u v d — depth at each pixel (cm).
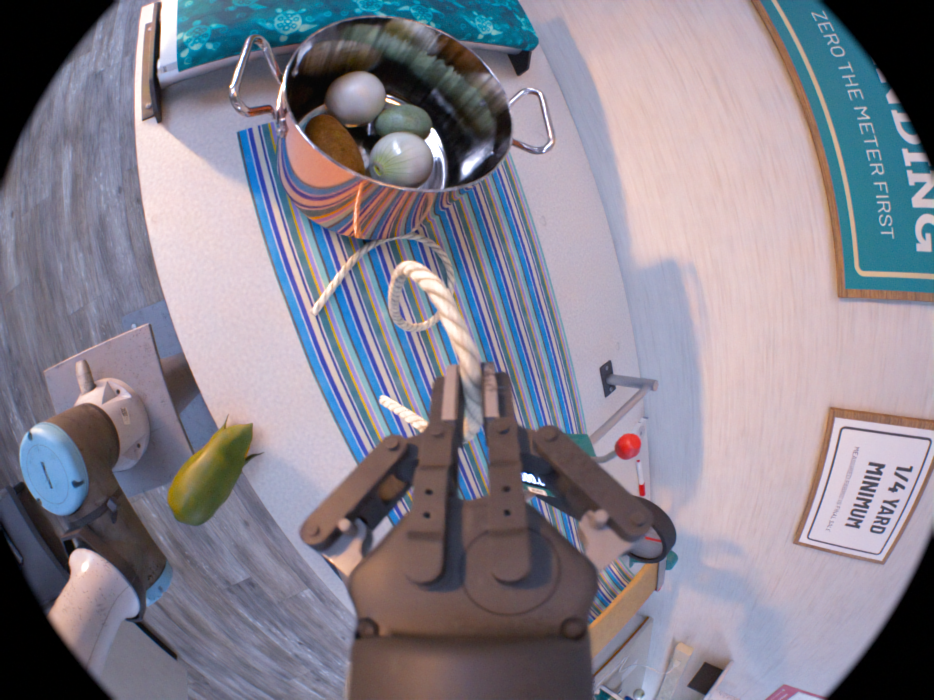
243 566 103.1
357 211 31.3
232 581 99.8
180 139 27.3
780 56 23.6
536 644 6.3
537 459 13.5
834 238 30.8
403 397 46.6
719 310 55.7
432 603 9.0
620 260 70.7
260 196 34.5
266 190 34.8
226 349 34.2
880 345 28.3
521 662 5.7
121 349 31.2
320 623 119.8
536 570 9.5
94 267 69.2
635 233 64.7
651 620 107.1
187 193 29.3
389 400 33.2
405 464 13.8
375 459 13.4
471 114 38.7
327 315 40.5
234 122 30.9
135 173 73.2
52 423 15.1
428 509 11.0
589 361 66.9
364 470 13.0
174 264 29.7
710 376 62.4
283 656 108.2
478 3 37.0
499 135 35.4
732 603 69.8
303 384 39.5
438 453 13.3
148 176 25.8
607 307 69.2
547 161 58.4
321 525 11.2
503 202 53.3
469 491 53.4
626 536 10.0
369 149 40.1
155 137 25.2
